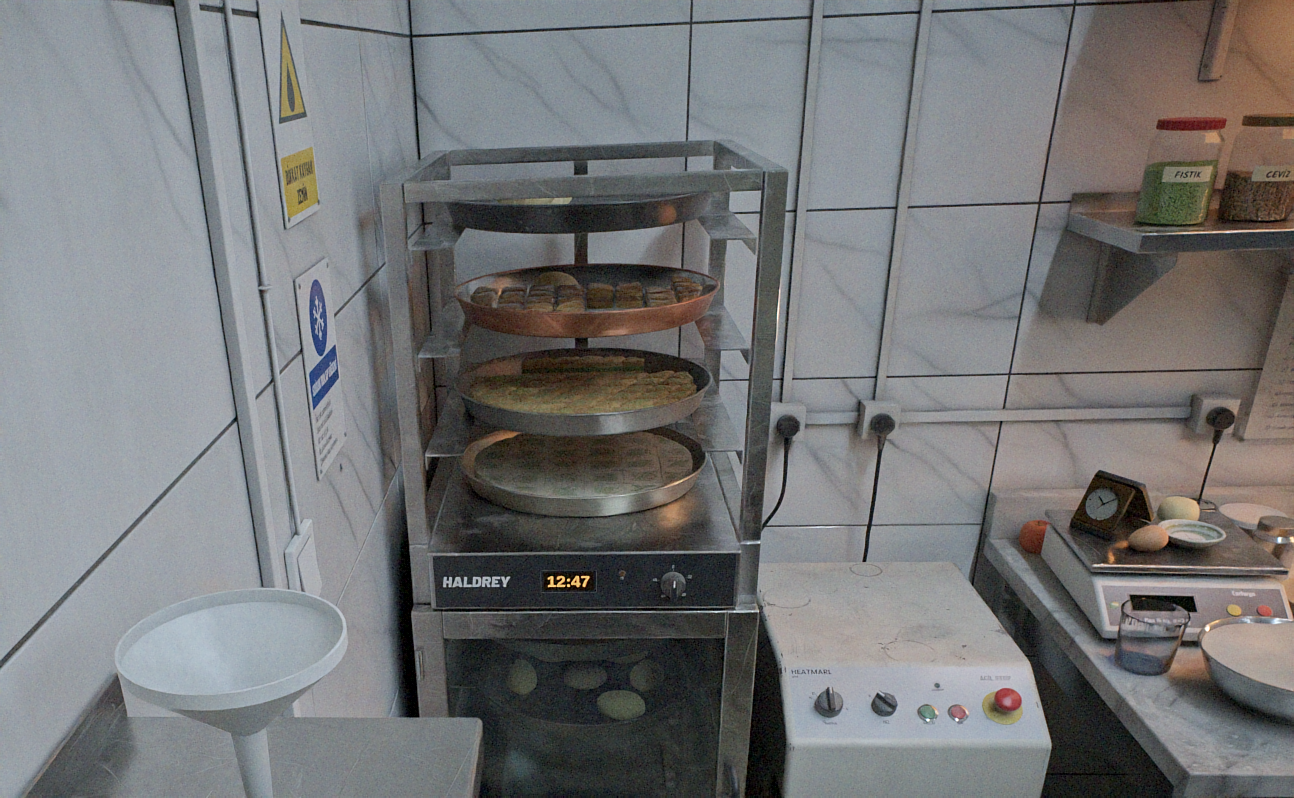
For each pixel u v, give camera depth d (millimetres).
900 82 1802
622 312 1481
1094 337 1965
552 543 1552
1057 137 1823
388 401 1593
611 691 1875
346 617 1306
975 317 1964
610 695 1863
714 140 1813
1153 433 2036
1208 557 1757
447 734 631
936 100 1810
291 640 570
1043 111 1807
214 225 821
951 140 1836
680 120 1851
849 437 2080
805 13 1767
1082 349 1976
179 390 765
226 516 864
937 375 2018
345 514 1300
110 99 654
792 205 1900
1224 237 1627
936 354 1998
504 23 1803
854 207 1895
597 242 1951
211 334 831
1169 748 1471
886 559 2189
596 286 1676
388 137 1606
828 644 1826
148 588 708
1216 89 1775
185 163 778
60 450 590
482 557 1534
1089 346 1973
